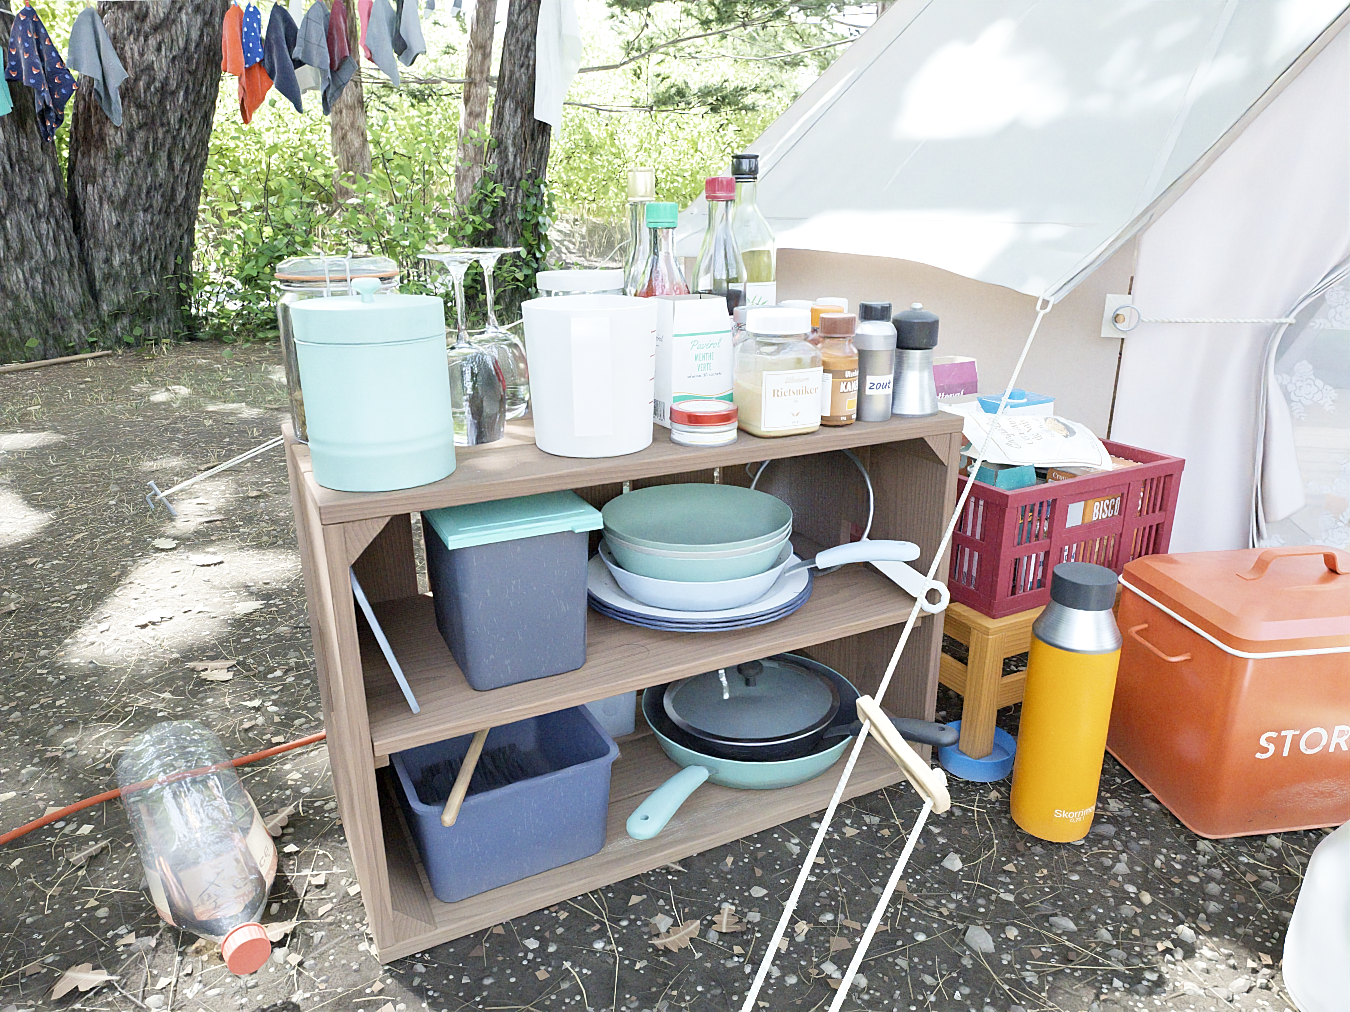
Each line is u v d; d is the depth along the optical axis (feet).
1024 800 3.123
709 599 3.006
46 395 10.539
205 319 15.498
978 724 3.474
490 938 2.727
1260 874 2.990
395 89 31.773
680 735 3.619
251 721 3.883
